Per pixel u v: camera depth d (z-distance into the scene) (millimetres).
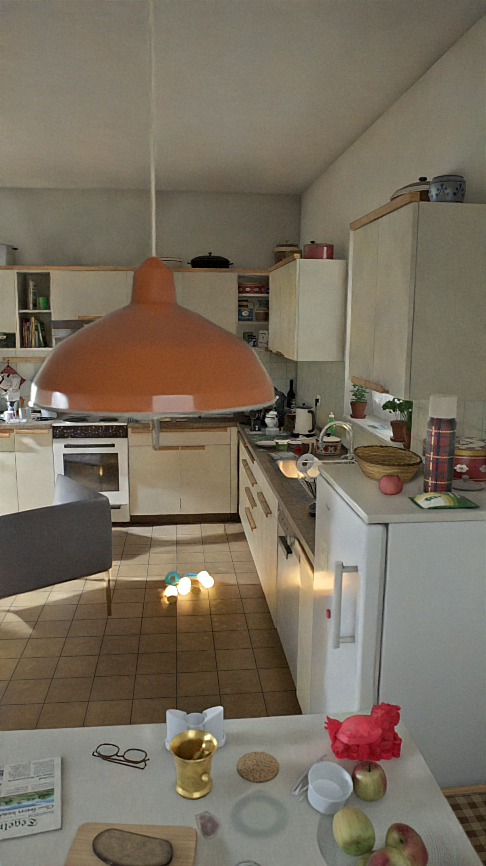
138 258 5362
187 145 3880
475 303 2062
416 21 2206
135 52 2501
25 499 5030
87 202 5235
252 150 3986
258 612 3677
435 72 2567
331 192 4350
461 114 2341
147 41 2399
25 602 3765
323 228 4604
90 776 1310
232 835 1161
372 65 2609
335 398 4308
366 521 1543
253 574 4227
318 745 1418
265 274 5179
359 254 2581
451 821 1195
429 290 2038
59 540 3319
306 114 3264
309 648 2410
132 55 2530
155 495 5143
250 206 5388
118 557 4502
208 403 817
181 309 925
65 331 4948
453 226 2009
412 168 2846
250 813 1216
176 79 2791
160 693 2863
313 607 2145
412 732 1666
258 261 5478
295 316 4004
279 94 2973
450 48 2419
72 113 3265
